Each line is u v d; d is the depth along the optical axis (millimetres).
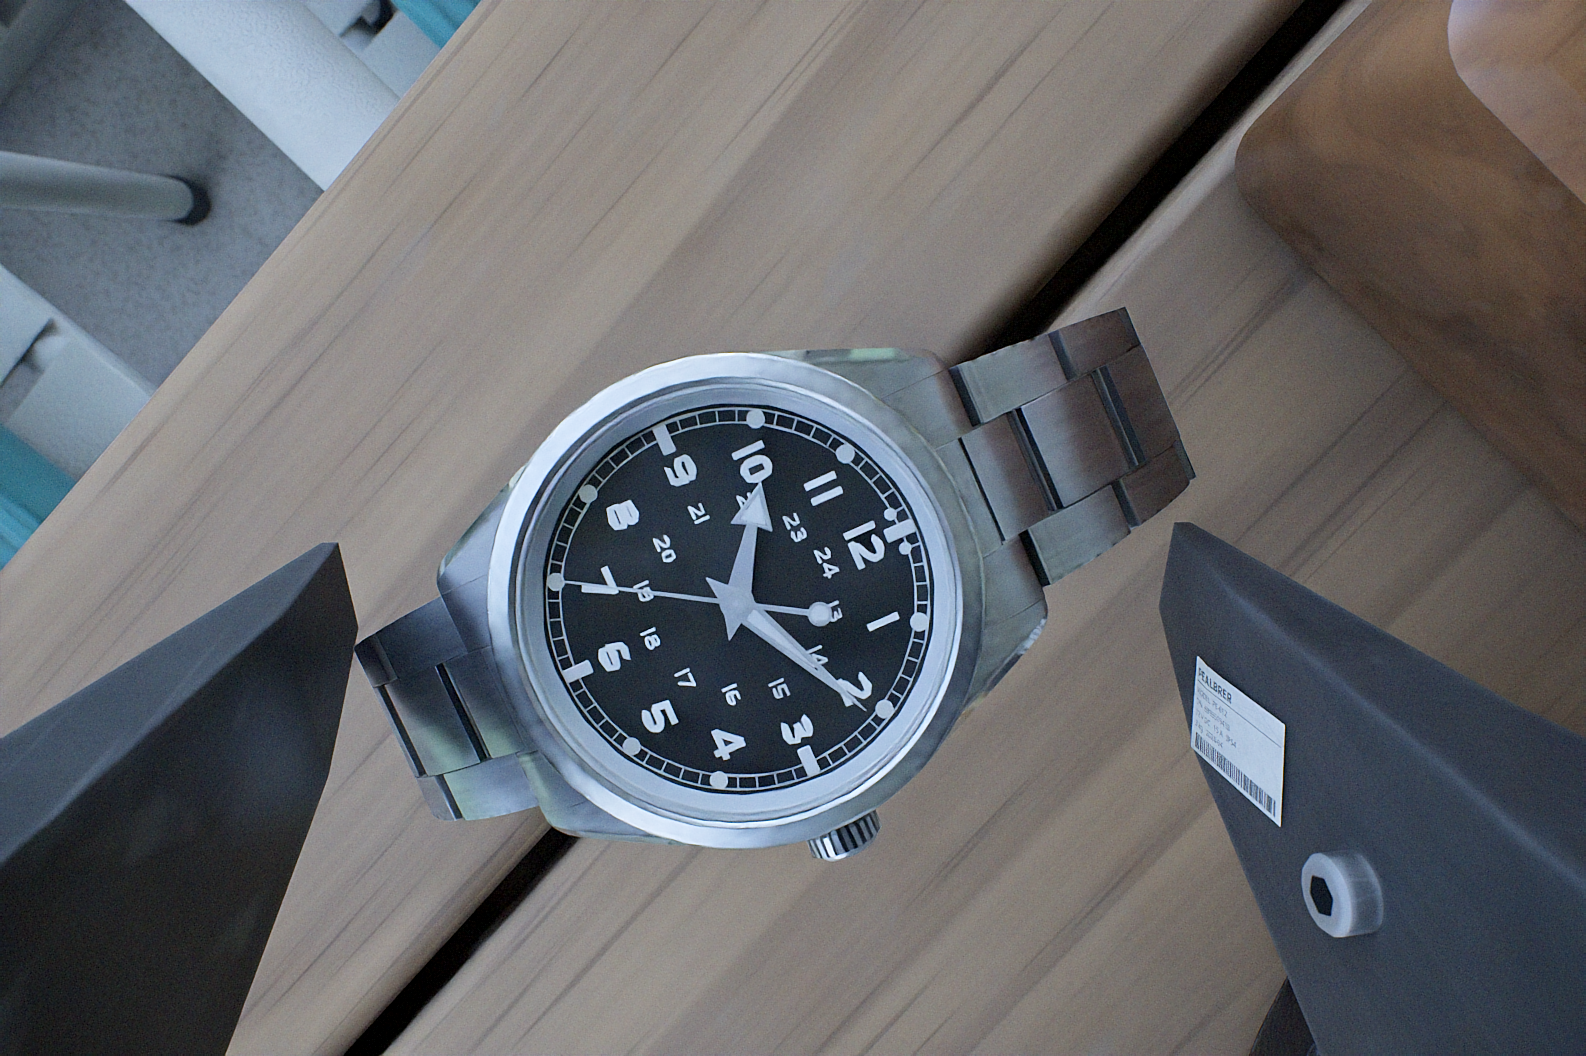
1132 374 117
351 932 157
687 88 145
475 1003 157
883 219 146
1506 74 91
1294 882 106
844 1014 155
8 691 155
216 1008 104
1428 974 90
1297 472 147
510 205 147
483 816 116
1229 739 114
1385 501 147
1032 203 145
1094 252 172
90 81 881
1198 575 119
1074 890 153
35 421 492
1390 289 130
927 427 102
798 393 99
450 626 112
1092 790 151
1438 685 96
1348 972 100
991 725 151
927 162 145
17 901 80
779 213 146
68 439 492
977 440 106
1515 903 81
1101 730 150
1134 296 145
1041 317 173
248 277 890
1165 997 153
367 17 834
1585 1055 77
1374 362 145
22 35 853
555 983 156
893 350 102
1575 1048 77
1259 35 143
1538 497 146
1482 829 83
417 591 152
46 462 476
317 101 263
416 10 414
